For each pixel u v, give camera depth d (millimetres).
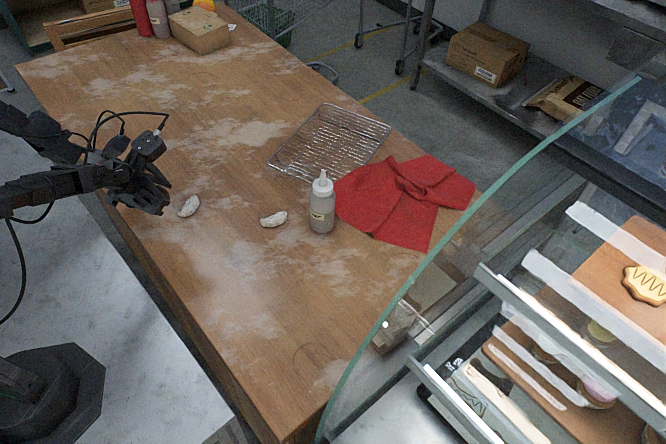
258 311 930
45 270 966
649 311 628
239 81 1429
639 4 1845
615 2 1851
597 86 2696
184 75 1438
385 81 3012
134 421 784
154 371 838
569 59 2745
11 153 1181
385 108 2830
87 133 1251
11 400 721
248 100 1370
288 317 923
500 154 2597
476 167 2523
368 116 1342
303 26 3423
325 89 1419
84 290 939
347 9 3612
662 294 632
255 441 1605
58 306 914
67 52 1493
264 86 1418
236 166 1192
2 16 3188
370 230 1055
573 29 2645
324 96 1396
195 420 788
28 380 684
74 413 781
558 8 2653
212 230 1056
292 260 1011
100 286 946
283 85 1425
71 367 829
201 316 918
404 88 2970
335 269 1000
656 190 545
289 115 1332
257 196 1128
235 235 1049
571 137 601
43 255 989
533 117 2450
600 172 565
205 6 1608
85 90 1371
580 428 701
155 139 852
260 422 1160
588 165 573
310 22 3464
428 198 1115
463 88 2616
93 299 926
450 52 2688
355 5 3658
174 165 1186
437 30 3259
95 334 880
